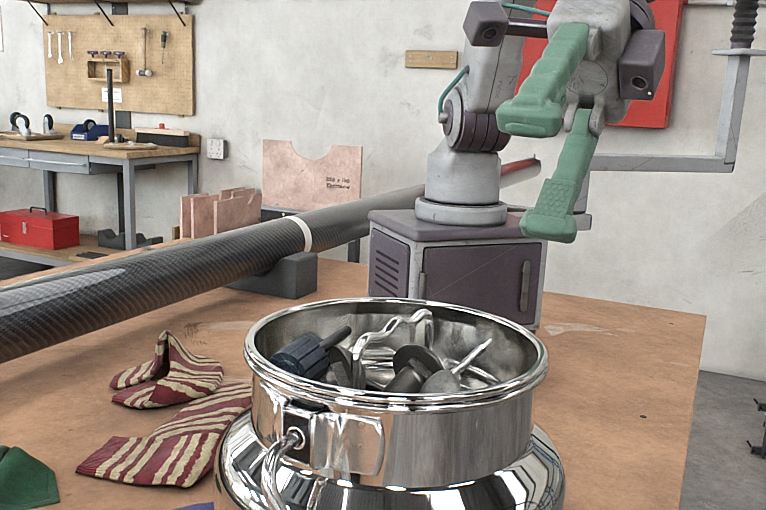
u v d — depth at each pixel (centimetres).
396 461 32.1
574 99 51.9
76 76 515.0
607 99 50.6
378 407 31.2
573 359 112.1
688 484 261.9
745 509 247.2
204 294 138.1
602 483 76.1
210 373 98.1
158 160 451.7
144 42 478.8
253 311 129.0
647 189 371.6
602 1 47.4
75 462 75.7
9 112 553.0
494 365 42.6
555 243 396.1
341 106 435.6
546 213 48.6
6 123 556.4
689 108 356.9
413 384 37.7
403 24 410.5
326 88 437.7
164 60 480.6
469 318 44.2
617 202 378.8
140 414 87.2
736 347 366.9
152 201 509.5
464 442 32.6
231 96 466.9
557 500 35.6
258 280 139.6
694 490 258.0
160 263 110.2
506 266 96.9
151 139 483.0
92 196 532.4
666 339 123.6
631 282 382.9
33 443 79.2
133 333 115.1
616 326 129.6
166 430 80.1
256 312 128.5
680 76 356.1
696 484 262.1
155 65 484.4
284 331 42.3
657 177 368.6
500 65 84.9
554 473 36.5
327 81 436.6
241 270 127.2
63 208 546.8
